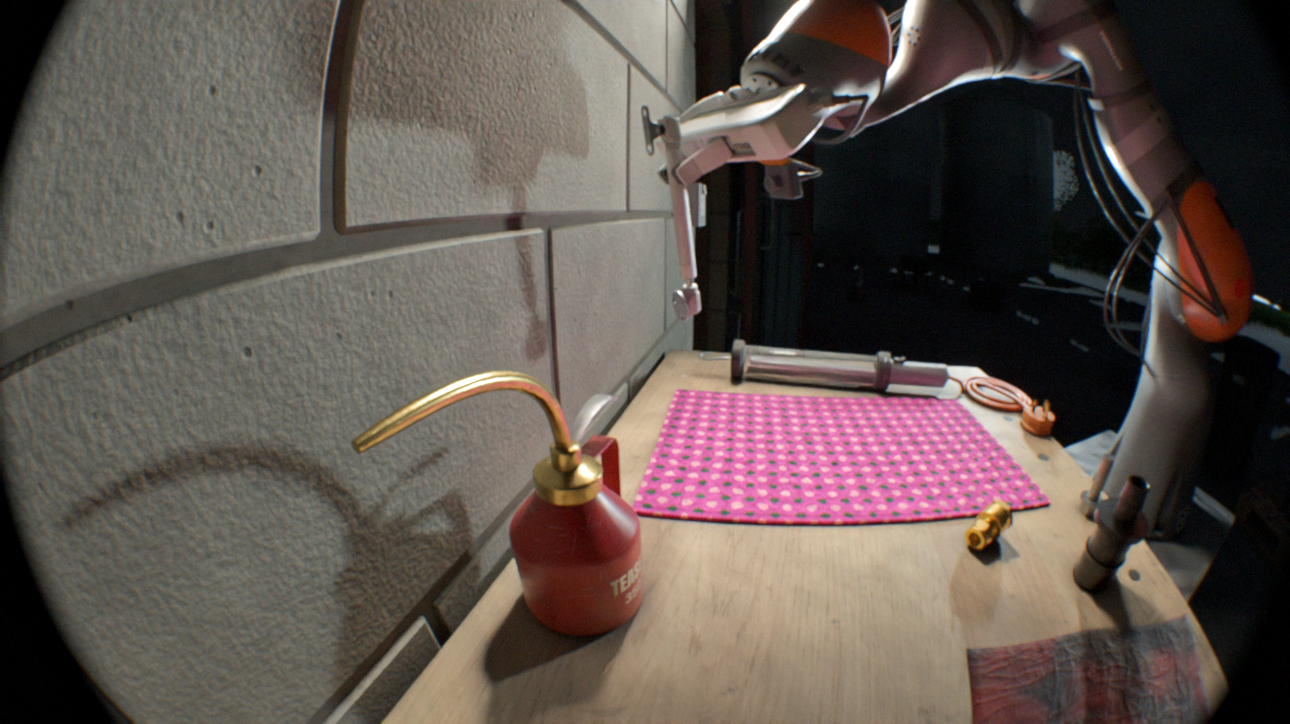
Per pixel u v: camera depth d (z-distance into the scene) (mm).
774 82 372
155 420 73
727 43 1775
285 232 135
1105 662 108
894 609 241
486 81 259
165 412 78
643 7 566
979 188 11044
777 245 3129
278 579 118
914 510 345
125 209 55
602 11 426
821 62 359
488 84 262
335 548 157
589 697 190
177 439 82
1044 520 285
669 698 192
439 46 206
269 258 131
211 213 96
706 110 436
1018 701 125
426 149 217
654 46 643
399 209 204
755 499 389
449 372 260
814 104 308
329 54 136
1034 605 196
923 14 358
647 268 703
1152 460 291
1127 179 319
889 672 188
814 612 253
